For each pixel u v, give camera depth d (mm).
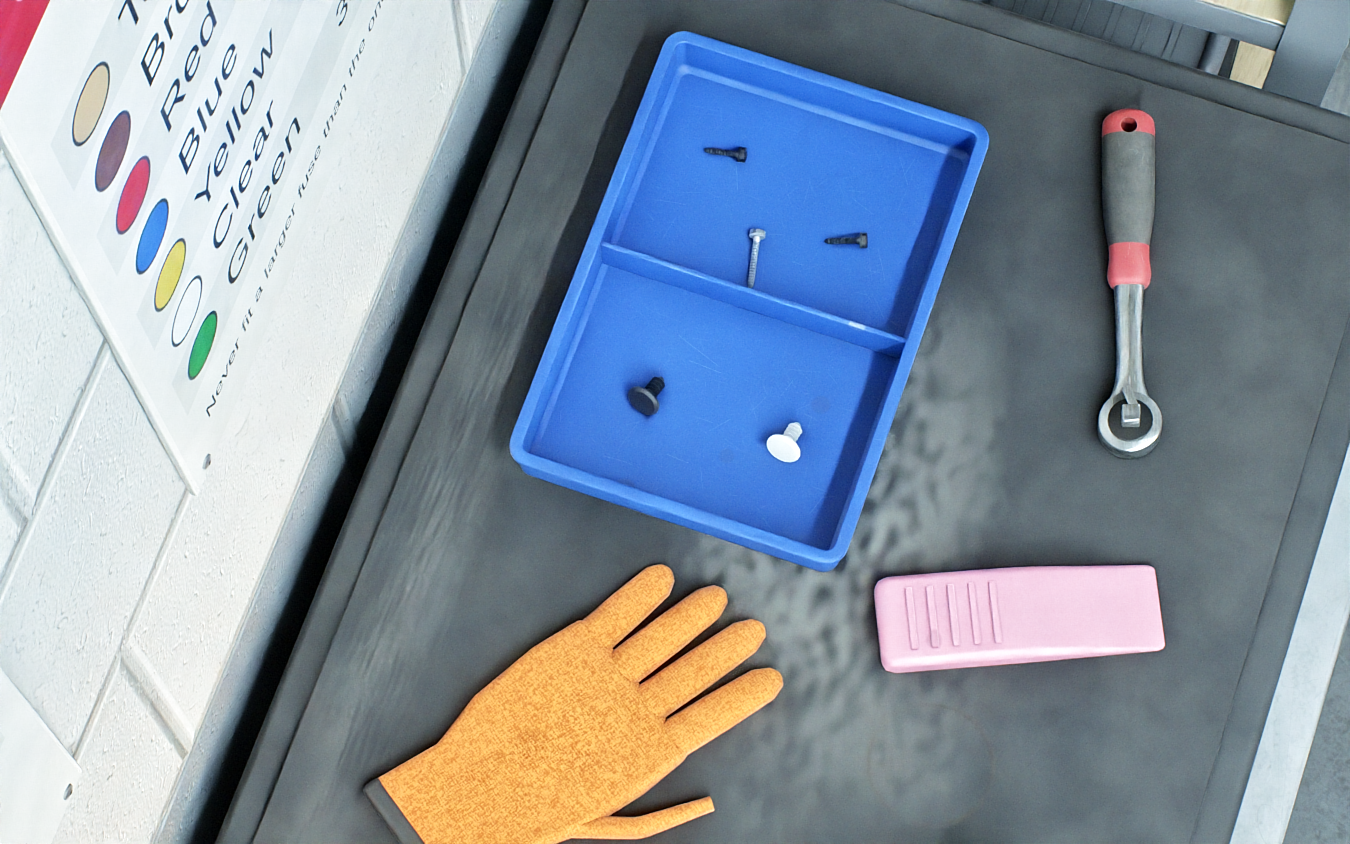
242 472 1556
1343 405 1733
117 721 1477
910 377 1736
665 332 1742
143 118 1209
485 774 1655
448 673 1685
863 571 1701
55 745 1369
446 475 1721
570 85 1795
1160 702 1676
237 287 1417
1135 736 1671
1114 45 1805
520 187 1775
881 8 1809
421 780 1655
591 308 1747
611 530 1710
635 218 1764
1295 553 1706
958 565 1702
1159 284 1753
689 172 1773
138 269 1265
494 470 1721
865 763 1667
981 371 1737
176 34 1216
